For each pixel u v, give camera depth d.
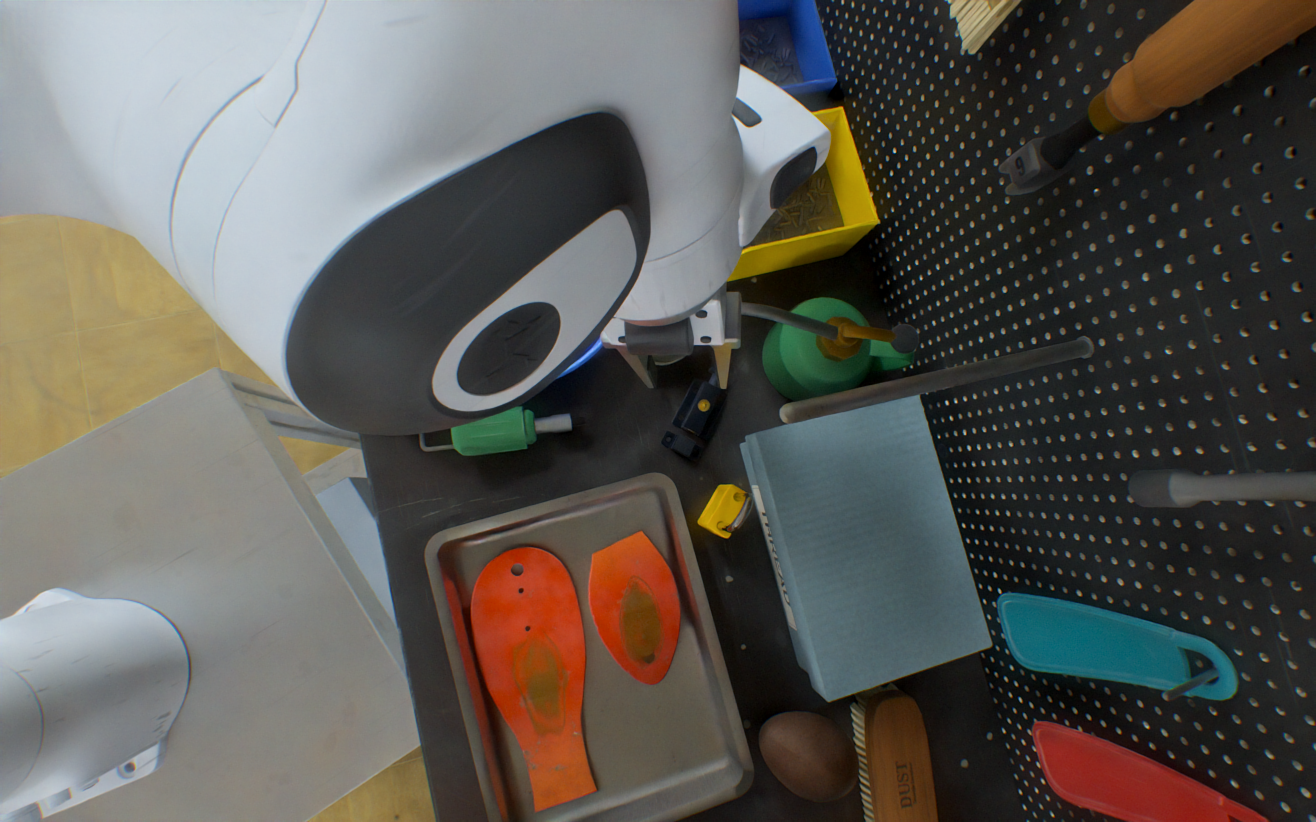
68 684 0.482
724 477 0.546
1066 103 0.346
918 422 0.497
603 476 0.531
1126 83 0.278
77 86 0.164
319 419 0.170
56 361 1.246
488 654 0.490
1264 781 0.320
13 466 1.214
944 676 0.552
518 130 0.149
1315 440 0.271
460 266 0.146
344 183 0.137
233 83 0.150
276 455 0.646
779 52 0.574
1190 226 0.295
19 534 0.587
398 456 0.510
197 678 0.593
